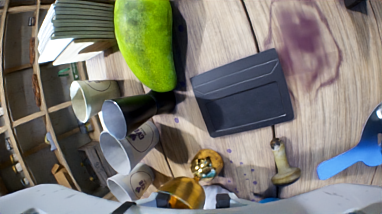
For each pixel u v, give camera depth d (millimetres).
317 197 61
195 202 126
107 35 204
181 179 146
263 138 174
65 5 127
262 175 186
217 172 188
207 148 208
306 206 55
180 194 125
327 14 108
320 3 107
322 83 131
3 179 417
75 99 210
